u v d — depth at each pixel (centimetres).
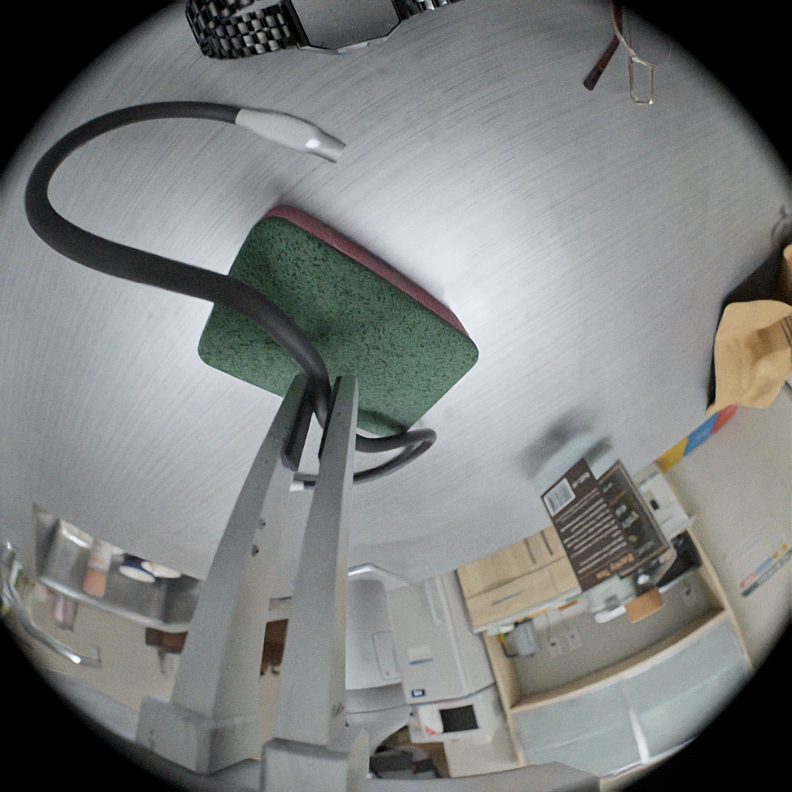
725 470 123.1
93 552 44.6
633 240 13.4
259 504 6.5
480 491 27.6
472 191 11.3
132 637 148.2
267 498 6.7
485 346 16.8
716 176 10.2
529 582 133.0
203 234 10.4
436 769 19.4
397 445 14.1
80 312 10.6
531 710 99.6
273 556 6.8
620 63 6.7
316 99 8.0
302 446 8.9
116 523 23.2
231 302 5.9
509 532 37.2
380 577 37.7
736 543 98.8
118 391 14.1
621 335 18.0
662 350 19.8
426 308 11.5
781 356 18.1
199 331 13.2
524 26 6.2
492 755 105.7
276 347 11.1
